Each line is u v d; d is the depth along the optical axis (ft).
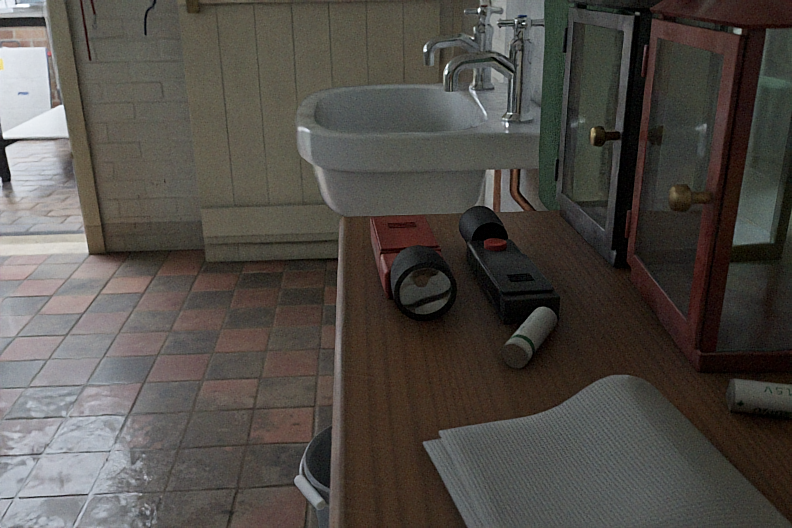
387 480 0.983
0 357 7.255
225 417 6.225
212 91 8.700
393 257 1.564
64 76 9.051
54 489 5.383
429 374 1.238
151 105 9.288
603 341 1.339
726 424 1.092
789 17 1.021
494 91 4.484
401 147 3.331
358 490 0.965
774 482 0.969
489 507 0.897
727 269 1.160
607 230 1.652
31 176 13.716
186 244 9.972
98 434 6.020
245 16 8.425
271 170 9.077
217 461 5.666
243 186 9.129
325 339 7.514
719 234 1.140
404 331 1.386
